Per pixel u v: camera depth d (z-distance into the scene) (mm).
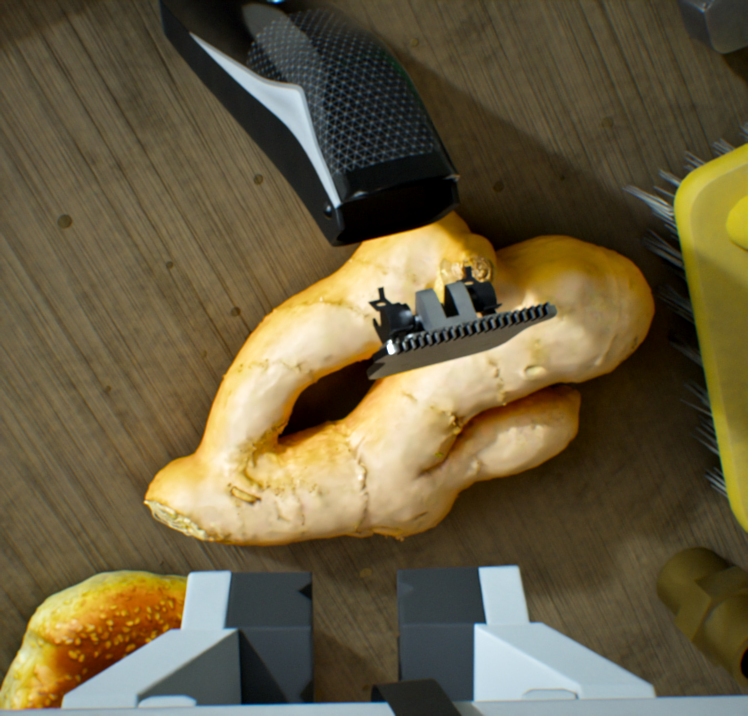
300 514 595
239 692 231
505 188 611
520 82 597
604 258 599
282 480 594
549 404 624
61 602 605
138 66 553
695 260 605
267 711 195
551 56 597
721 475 690
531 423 619
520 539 670
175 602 610
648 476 679
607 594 694
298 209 589
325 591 651
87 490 603
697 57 616
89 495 604
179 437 607
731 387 628
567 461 664
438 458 605
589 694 212
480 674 230
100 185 564
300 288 600
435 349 425
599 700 197
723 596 671
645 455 674
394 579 659
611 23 600
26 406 584
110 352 587
